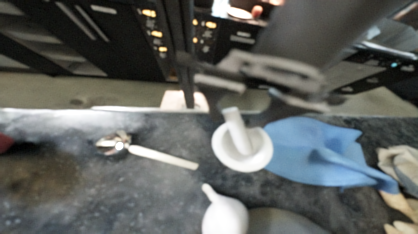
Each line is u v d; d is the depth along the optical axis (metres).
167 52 0.837
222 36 0.729
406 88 2.332
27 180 0.122
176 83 1.370
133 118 0.186
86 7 0.548
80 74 1.126
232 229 0.090
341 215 0.161
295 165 0.187
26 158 0.132
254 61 0.060
